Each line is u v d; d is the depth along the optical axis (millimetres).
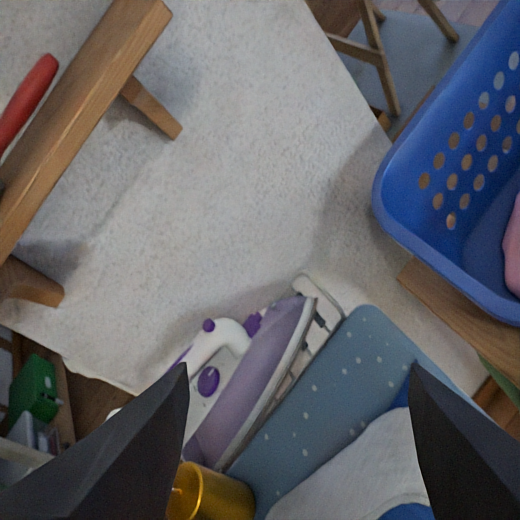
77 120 401
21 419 2374
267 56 615
